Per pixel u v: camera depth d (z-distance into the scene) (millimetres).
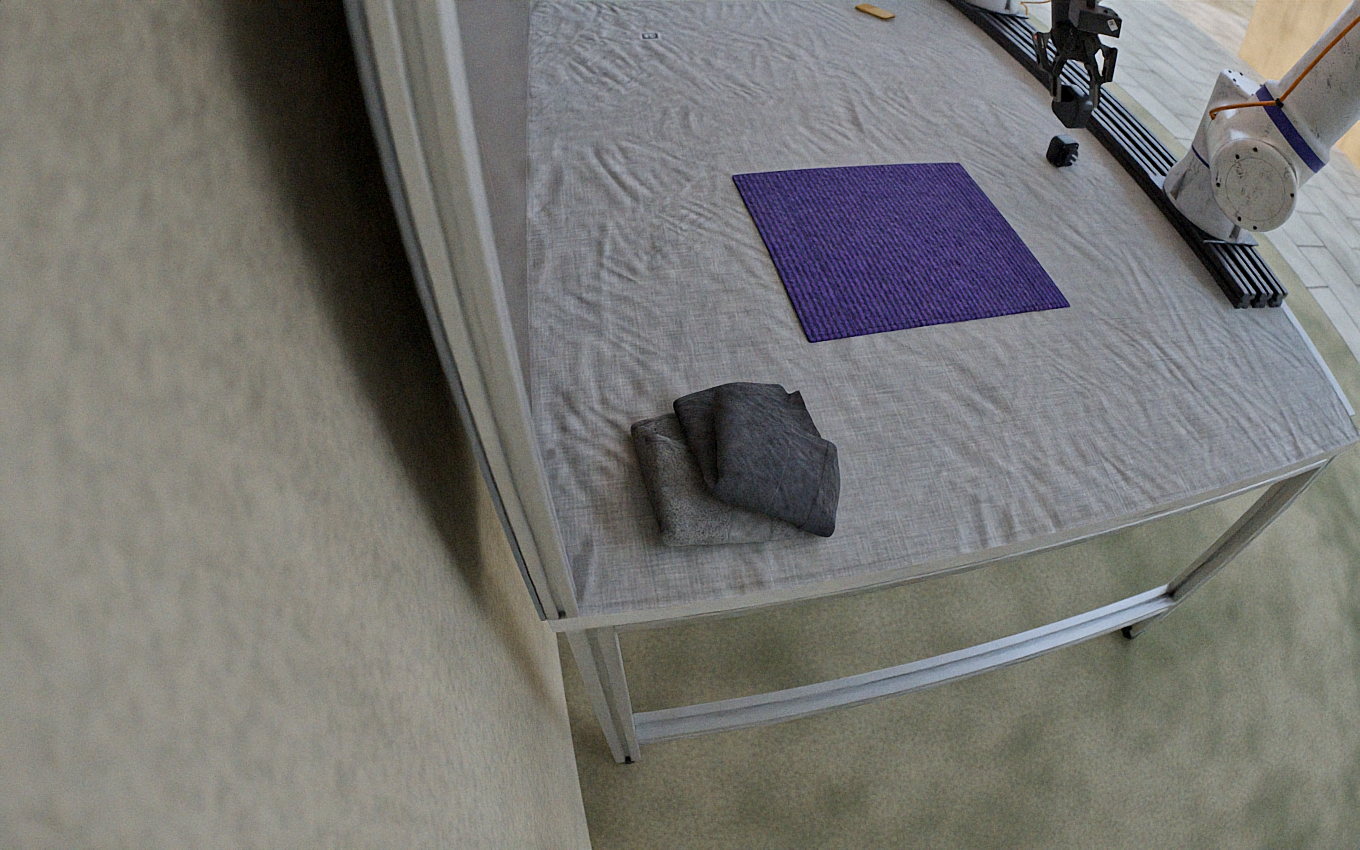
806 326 881
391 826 303
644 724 1202
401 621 421
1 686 86
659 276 935
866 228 1002
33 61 102
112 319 156
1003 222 1033
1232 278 952
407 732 376
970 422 803
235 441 236
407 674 407
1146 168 1131
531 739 849
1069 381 846
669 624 737
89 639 125
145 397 174
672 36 1410
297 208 324
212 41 212
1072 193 1112
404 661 407
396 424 495
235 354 244
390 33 223
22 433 111
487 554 813
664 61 1328
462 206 295
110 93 145
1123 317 925
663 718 1199
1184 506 767
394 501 458
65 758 100
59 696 106
